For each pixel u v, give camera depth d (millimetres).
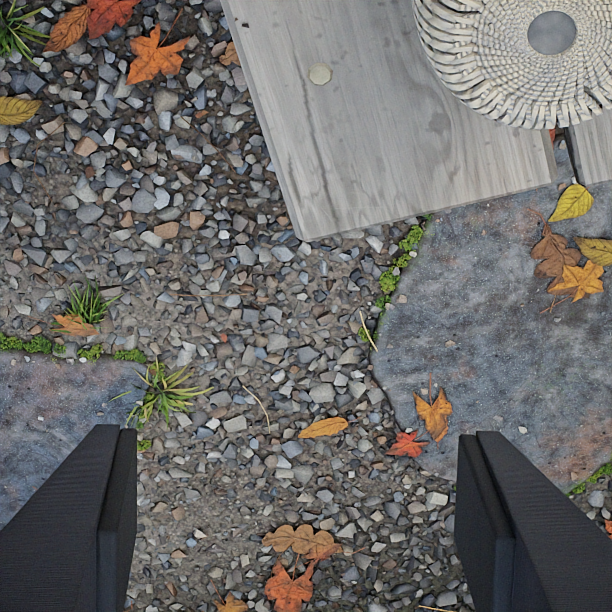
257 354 1663
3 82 1500
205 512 1780
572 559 162
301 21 571
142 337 1652
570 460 1736
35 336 1652
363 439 1727
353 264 1612
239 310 1635
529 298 1625
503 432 1715
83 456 188
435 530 1798
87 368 1664
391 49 577
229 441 1728
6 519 1772
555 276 1609
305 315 1640
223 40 1479
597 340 1653
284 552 1813
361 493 1764
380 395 1694
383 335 1647
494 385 1682
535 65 501
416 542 1805
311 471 1749
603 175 605
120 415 1697
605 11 492
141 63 1480
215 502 1772
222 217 1576
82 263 1606
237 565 1822
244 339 1658
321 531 1787
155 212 1577
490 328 1644
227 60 1481
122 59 1489
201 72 1495
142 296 1628
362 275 1619
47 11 1457
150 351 1662
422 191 608
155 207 1574
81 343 1657
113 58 1484
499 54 499
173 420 1711
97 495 176
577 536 168
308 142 596
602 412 1702
